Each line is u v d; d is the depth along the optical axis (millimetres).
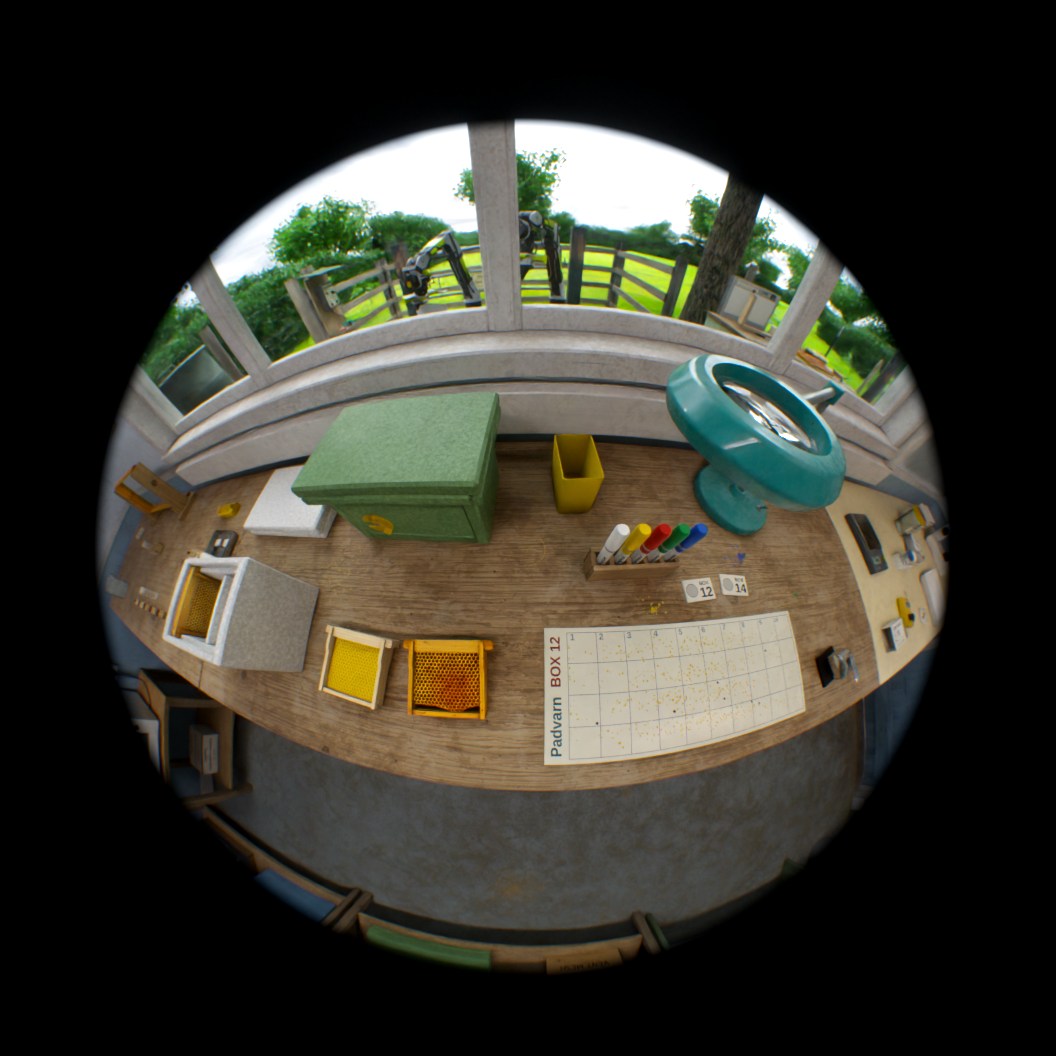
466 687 281
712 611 330
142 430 249
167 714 400
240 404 359
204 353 545
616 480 446
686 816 715
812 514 406
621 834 715
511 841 728
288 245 8080
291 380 357
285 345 3628
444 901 550
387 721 278
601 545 386
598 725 271
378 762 252
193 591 225
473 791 840
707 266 1641
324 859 583
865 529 354
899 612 267
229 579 248
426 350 332
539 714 283
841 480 86
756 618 316
